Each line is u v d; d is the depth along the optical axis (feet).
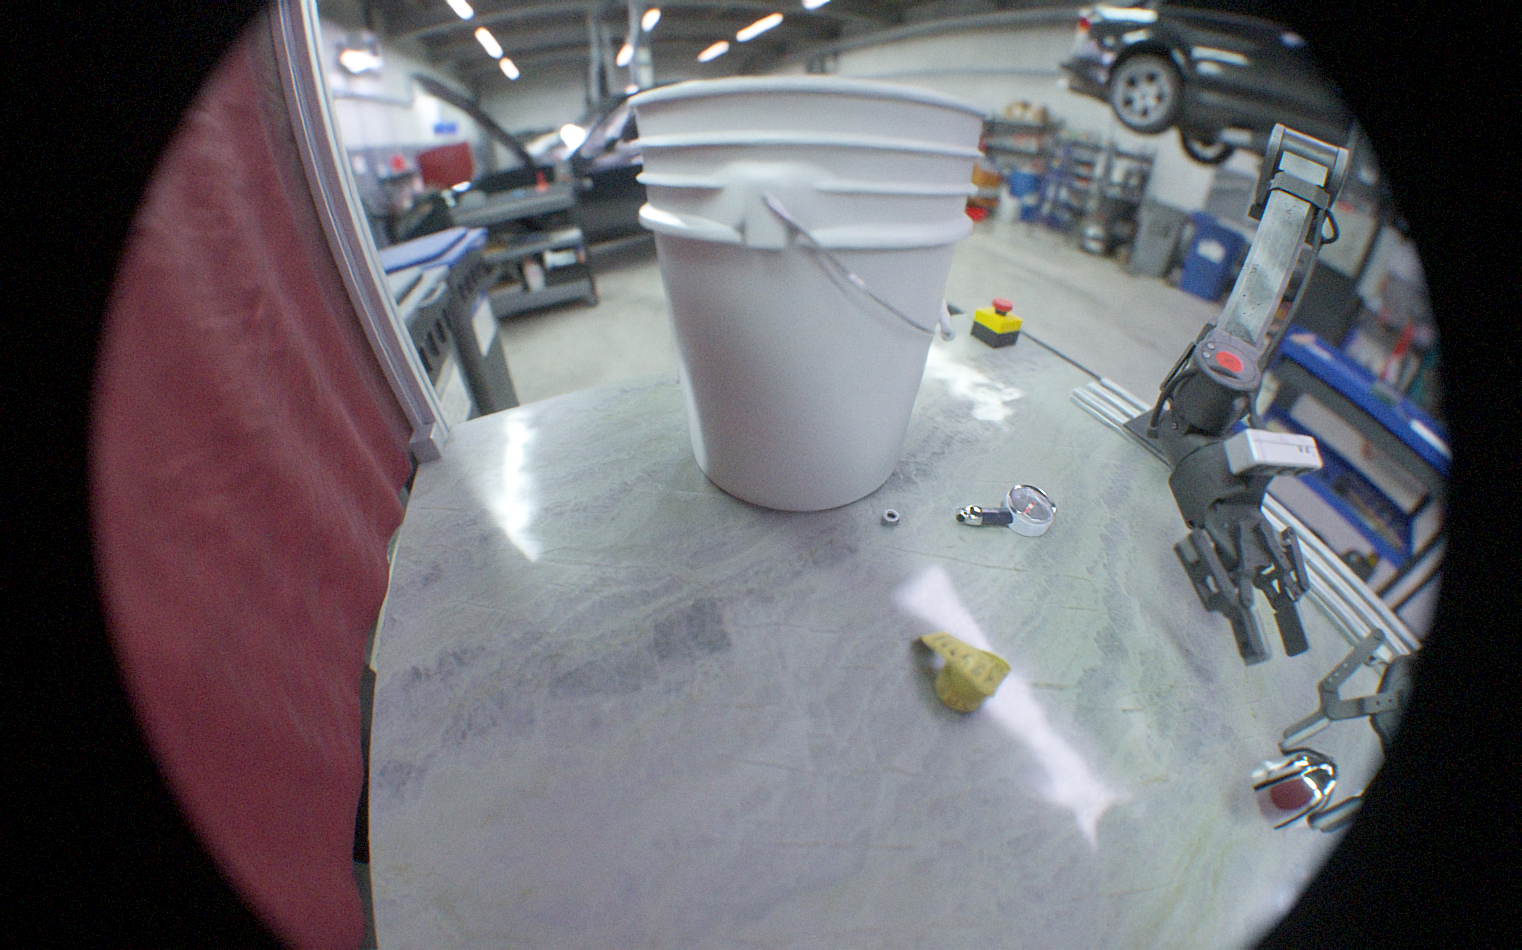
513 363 8.011
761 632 1.157
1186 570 0.823
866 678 1.052
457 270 3.713
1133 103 7.949
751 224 0.830
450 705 0.943
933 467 1.664
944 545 1.375
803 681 1.051
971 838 0.743
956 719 0.956
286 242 0.897
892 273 0.953
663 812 0.808
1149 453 1.707
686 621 1.180
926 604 1.212
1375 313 8.801
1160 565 1.260
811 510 1.483
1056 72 20.369
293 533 0.831
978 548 1.361
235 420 0.659
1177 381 0.925
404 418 1.740
